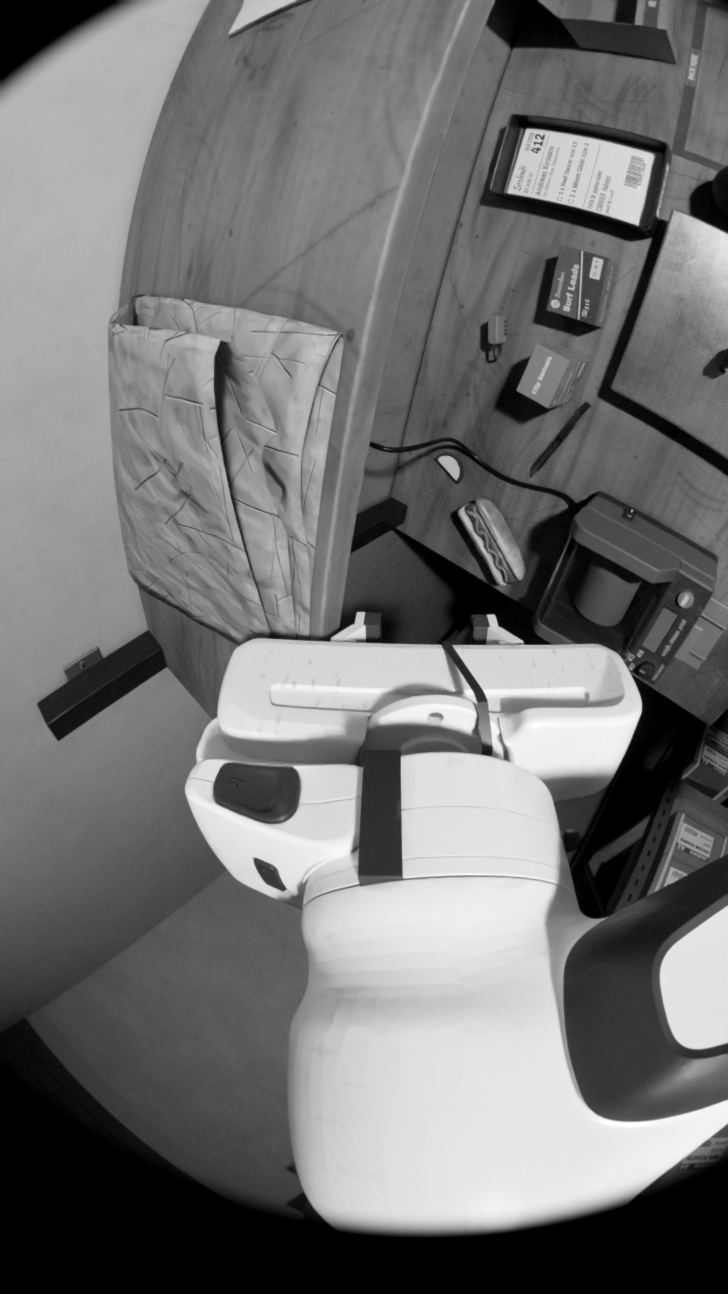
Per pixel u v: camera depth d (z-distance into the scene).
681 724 1.352
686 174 0.322
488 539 0.748
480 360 0.664
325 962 0.084
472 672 0.216
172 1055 0.524
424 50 0.073
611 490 0.639
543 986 0.067
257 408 0.183
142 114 0.136
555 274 0.488
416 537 0.897
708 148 0.270
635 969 0.058
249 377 0.164
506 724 0.183
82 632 0.426
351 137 0.115
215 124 0.135
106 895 0.639
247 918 1.061
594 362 0.565
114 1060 0.393
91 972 0.646
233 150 0.142
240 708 0.183
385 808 0.115
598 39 0.192
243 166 0.146
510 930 0.085
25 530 0.306
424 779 0.126
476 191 0.509
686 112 0.243
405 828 0.111
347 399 0.182
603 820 1.540
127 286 0.252
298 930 1.079
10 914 0.349
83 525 0.373
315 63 0.091
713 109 0.212
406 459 0.831
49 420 0.279
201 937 0.947
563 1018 0.057
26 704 0.369
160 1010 0.658
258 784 0.132
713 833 1.057
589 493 0.662
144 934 0.868
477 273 0.591
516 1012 0.060
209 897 1.075
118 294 0.267
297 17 0.067
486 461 0.741
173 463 0.195
